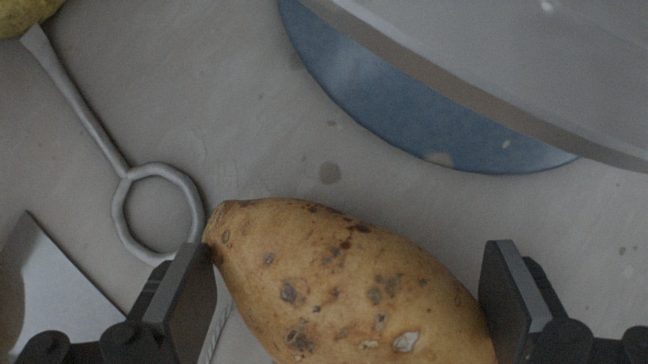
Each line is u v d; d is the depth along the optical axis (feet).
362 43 0.197
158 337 0.327
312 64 0.526
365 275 0.383
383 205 0.540
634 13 0.167
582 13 0.168
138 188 0.553
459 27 0.169
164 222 0.548
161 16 0.572
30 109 0.569
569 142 0.180
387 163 0.544
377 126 0.517
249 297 0.408
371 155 0.546
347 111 0.525
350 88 0.515
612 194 0.530
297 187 0.546
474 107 0.192
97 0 0.579
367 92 0.510
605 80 0.165
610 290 0.519
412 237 0.536
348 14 0.178
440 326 0.369
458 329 0.374
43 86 0.571
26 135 0.566
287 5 0.532
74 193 0.556
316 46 0.521
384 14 0.171
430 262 0.413
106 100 0.565
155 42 0.569
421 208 0.538
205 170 0.552
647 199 0.527
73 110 0.555
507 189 0.536
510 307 0.346
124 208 0.552
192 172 0.552
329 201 0.543
